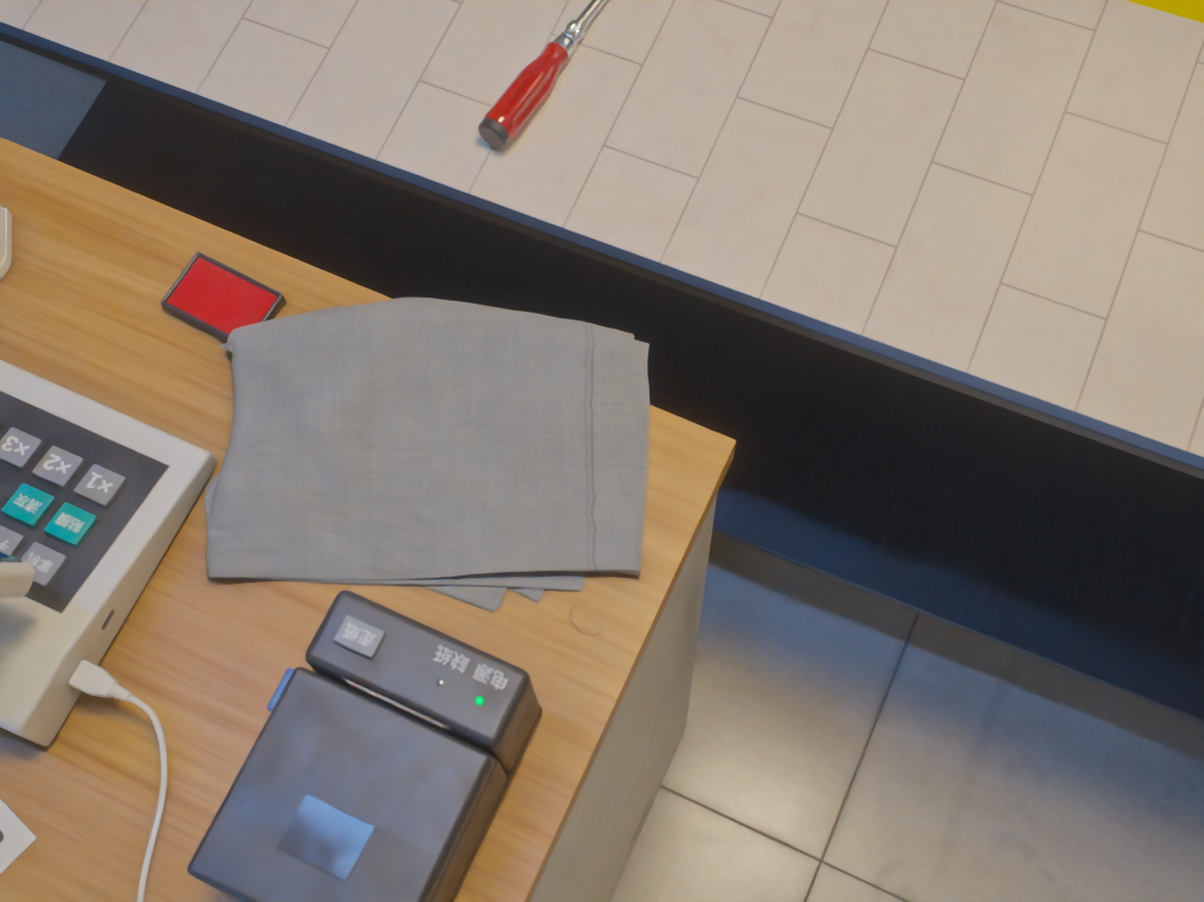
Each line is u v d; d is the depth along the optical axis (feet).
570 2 3.577
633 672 2.907
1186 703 5.033
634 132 3.437
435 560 2.904
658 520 2.947
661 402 5.509
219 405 3.074
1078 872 5.564
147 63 3.554
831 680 5.862
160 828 2.761
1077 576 5.208
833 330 3.261
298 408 2.986
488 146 3.437
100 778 2.799
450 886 2.572
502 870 2.710
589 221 3.354
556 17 3.563
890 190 3.355
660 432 3.017
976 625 5.156
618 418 3.016
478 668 2.502
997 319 3.227
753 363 5.554
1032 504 5.311
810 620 5.954
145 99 6.085
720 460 2.990
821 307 3.254
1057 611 5.164
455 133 3.453
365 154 3.441
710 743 5.787
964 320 3.229
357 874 2.385
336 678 2.530
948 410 5.456
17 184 3.288
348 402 2.976
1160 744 5.726
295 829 2.412
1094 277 3.256
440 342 3.046
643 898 5.583
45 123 6.958
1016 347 3.201
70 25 3.602
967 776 5.707
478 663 2.505
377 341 3.026
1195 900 5.515
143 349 3.128
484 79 3.505
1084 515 5.289
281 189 5.907
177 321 3.150
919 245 3.301
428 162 3.427
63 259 3.215
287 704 2.490
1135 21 3.497
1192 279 3.245
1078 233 3.297
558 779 2.767
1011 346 3.203
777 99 3.455
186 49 3.565
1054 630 5.140
